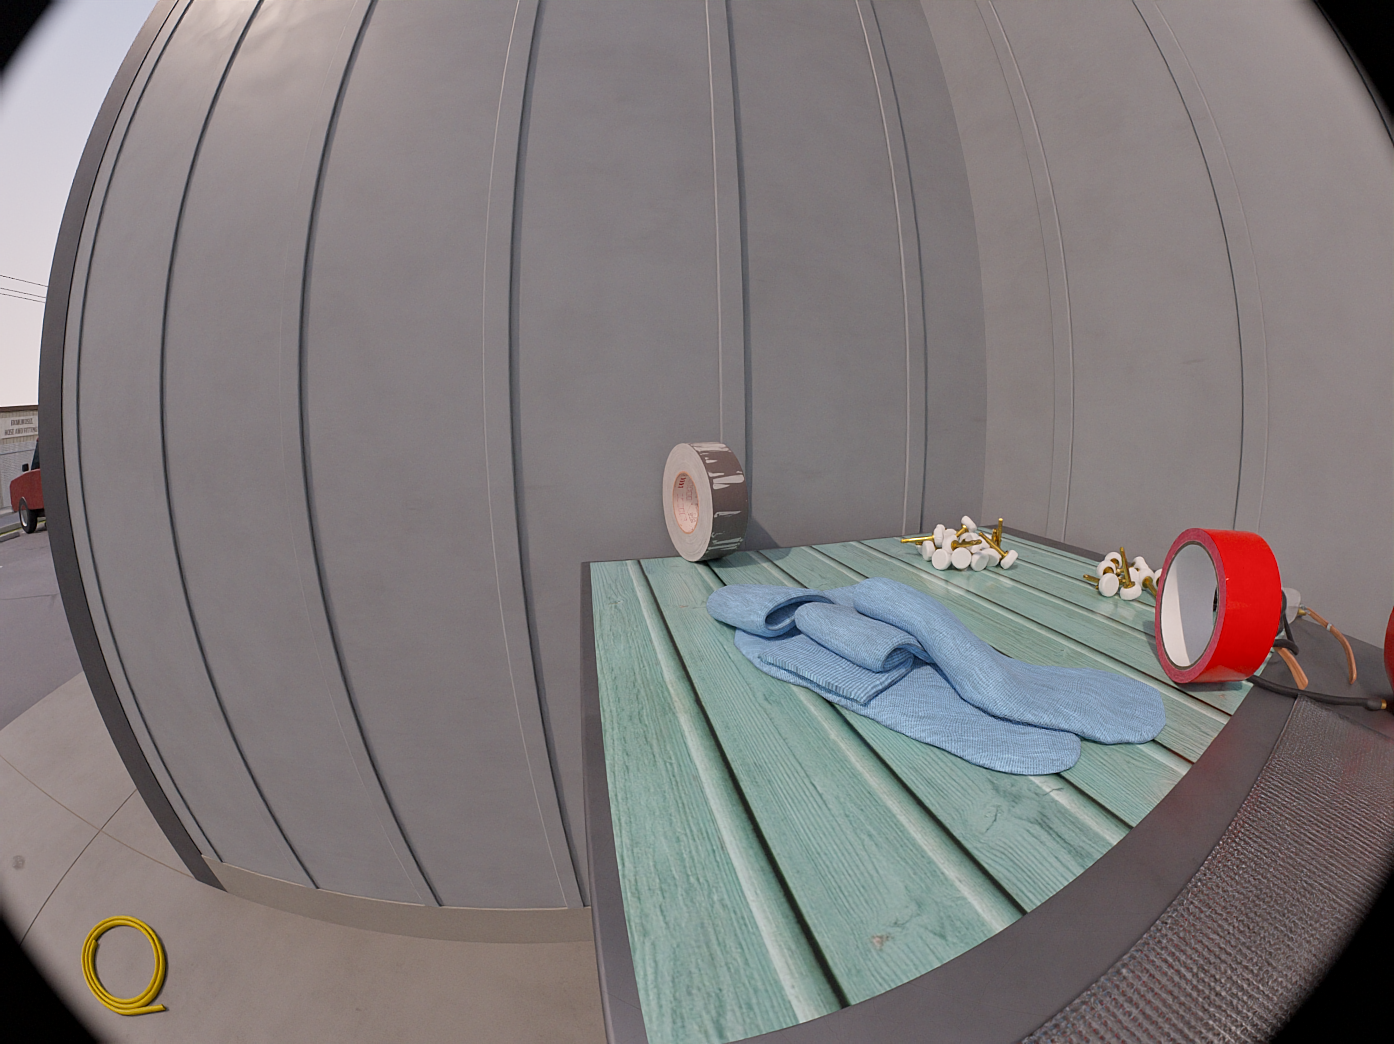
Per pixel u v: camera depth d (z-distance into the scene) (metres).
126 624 0.445
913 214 0.624
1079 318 0.497
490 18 0.448
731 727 0.239
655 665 0.310
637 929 0.117
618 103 0.520
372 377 0.517
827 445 0.655
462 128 0.483
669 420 0.605
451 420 0.548
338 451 0.520
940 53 0.587
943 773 0.182
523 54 0.470
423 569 0.566
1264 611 0.133
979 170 0.611
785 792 0.186
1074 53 0.331
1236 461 0.289
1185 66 0.177
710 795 0.187
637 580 0.486
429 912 0.640
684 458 0.538
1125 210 0.373
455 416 0.548
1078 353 0.510
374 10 0.393
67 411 0.358
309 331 0.485
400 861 0.611
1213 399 0.313
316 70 0.398
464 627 0.589
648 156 0.543
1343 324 0.117
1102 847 0.108
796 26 0.540
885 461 0.680
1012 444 0.659
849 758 0.205
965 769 0.181
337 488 0.526
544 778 0.639
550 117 0.505
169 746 0.485
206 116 0.348
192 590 0.483
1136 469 0.435
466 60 0.459
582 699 0.269
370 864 0.607
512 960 0.644
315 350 0.492
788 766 0.204
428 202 0.494
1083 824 0.125
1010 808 0.149
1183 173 0.266
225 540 0.492
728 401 0.610
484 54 0.462
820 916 0.118
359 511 0.537
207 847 0.511
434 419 0.543
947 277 0.659
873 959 0.096
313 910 0.586
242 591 0.507
